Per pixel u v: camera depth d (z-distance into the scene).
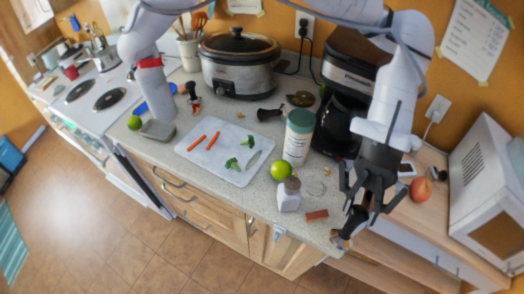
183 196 0.939
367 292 1.153
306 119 0.468
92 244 1.502
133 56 0.462
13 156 1.947
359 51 0.343
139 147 0.683
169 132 0.696
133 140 0.705
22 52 1.122
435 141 0.630
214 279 1.318
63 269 1.404
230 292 1.269
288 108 0.707
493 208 0.282
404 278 1.010
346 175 0.367
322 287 1.219
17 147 2.155
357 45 0.359
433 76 0.465
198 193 0.780
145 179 1.092
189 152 0.635
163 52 1.004
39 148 2.259
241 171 0.584
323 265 1.287
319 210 0.499
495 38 0.181
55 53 1.306
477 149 0.393
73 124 0.874
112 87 0.937
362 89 0.372
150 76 0.567
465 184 0.436
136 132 0.724
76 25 1.160
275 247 0.800
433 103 0.530
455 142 0.559
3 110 1.729
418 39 0.169
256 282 1.285
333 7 0.189
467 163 0.445
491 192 0.296
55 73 1.321
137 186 1.084
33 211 1.733
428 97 0.533
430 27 0.153
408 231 0.531
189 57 0.816
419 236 0.511
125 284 1.333
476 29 0.223
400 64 0.206
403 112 0.237
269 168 0.591
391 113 0.246
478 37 0.235
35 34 1.137
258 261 1.184
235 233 0.954
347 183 0.380
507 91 0.252
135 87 0.895
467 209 0.395
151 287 1.316
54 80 1.210
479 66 0.298
